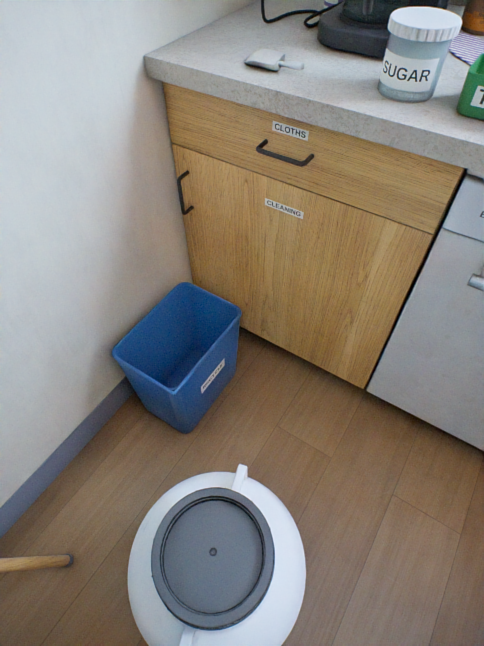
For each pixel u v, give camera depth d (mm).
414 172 677
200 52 784
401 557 1005
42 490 1103
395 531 1041
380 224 780
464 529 1042
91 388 1100
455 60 748
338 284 950
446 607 941
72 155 744
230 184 927
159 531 676
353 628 919
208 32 853
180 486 800
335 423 1223
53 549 1023
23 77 615
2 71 587
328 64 742
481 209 649
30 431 967
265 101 702
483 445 1043
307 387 1300
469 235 689
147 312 1173
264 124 774
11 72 598
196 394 1088
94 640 910
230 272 1156
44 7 598
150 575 692
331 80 699
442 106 636
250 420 1232
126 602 953
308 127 728
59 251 812
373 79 700
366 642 903
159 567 644
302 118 685
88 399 1110
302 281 1012
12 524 1055
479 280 677
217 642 637
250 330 1308
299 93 669
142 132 864
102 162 808
